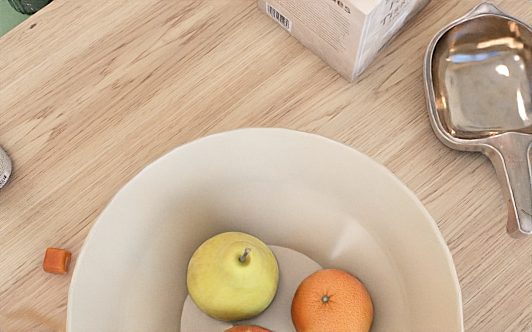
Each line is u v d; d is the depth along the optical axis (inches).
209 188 25.93
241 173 25.85
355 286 24.59
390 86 28.87
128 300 25.16
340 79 28.97
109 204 24.08
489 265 26.84
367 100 28.71
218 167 25.54
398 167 27.93
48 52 29.41
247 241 24.15
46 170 28.00
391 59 29.20
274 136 24.94
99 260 24.20
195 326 26.07
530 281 26.66
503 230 27.21
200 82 28.98
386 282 25.47
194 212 26.11
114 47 29.44
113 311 24.64
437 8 29.84
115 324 24.62
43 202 27.64
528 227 24.81
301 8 27.17
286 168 25.72
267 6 29.11
